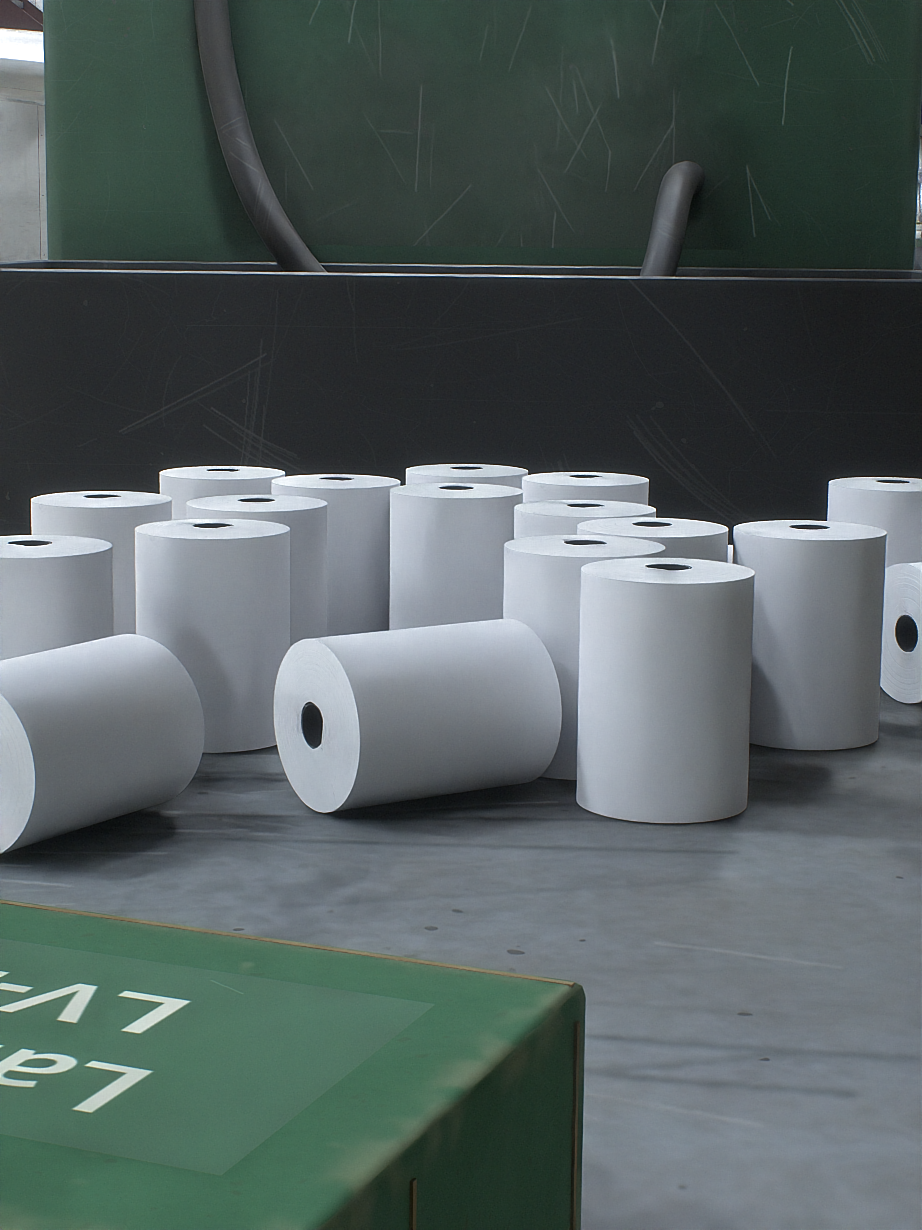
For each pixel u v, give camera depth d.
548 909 0.460
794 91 1.254
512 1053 0.199
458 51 1.261
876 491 0.711
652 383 0.987
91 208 1.288
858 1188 0.327
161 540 0.586
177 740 0.516
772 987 0.414
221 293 0.992
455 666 0.532
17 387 1.004
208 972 0.217
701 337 0.982
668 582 0.518
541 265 1.278
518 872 0.486
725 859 0.498
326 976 0.217
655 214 1.213
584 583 0.533
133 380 1.001
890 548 0.712
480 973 0.219
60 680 0.494
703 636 0.520
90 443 1.007
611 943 0.438
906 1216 0.318
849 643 0.599
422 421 0.996
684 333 0.983
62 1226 0.162
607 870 0.488
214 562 0.584
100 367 1.001
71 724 0.488
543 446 0.994
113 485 1.009
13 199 15.274
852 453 0.987
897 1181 0.329
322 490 0.700
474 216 1.275
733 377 0.984
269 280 0.990
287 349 0.994
